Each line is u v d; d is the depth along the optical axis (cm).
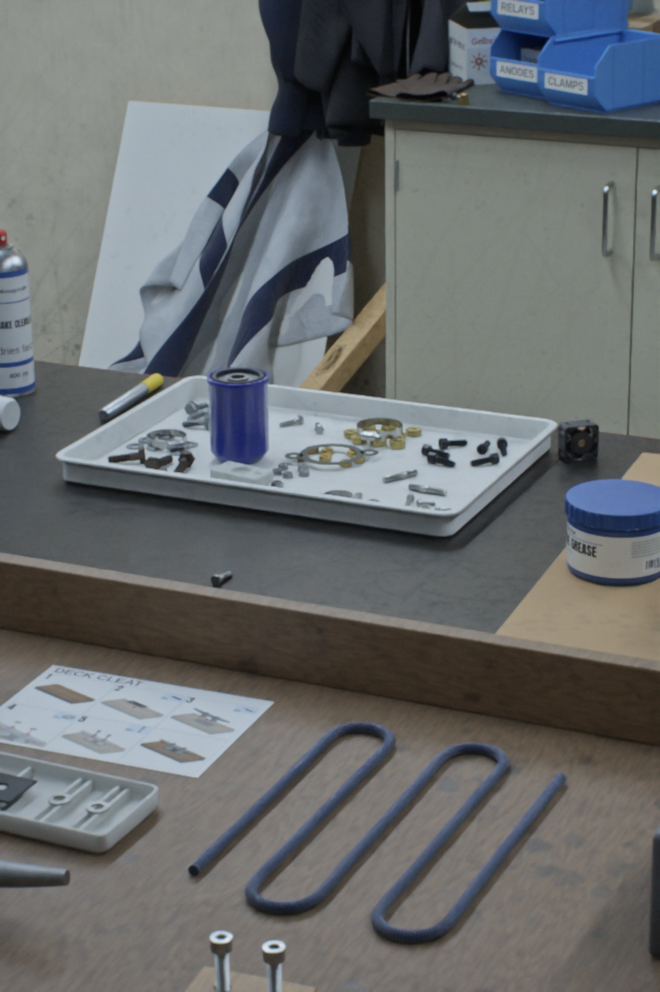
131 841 157.3
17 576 189.3
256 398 255.2
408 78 467.8
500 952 143.5
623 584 223.9
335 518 242.0
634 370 448.2
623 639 212.2
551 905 148.7
